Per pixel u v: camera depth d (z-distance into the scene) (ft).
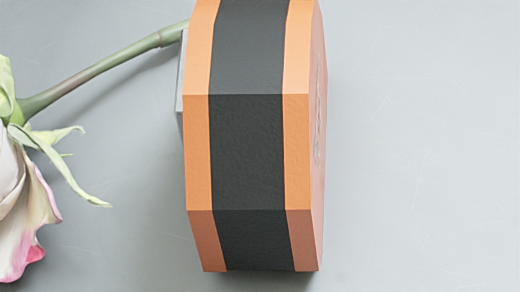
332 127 1.457
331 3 1.537
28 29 1.528
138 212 1.411
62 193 1.423
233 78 1.226
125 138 1.455
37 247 1.350
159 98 1.479
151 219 1.407
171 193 1.421
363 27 1.520
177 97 1.257
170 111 1.471
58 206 1.416
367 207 1.409
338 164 1.435
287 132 1.223
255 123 1.222
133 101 1.478
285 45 1.242
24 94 1.485
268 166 1.228
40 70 1.500
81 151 1.448
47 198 1.349
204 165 1.229
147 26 1.527
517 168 1.428
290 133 1.223
